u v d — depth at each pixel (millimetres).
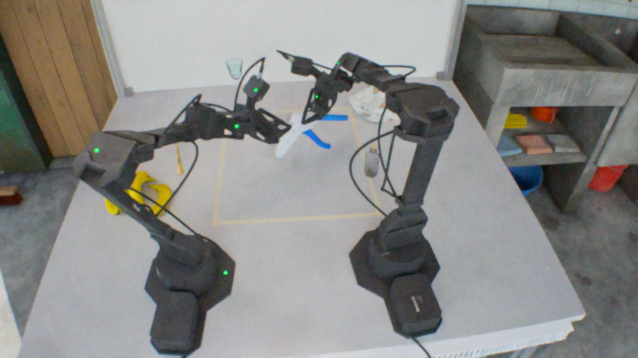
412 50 1568
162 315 835
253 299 931
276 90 1567
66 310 888
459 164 1269
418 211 867
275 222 1097
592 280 1904
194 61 1513
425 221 906
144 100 1526
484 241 1051
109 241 1041
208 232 1070
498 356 1647
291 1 1399
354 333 872
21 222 2158
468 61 1871
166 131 704
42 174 2454
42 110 2315
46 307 890
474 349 842
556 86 1612
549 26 2113
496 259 1009
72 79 2213
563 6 2086
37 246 2040
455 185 1201
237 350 841
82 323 867
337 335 869
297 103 1502
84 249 1019
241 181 1208
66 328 855
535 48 1897
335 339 862
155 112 1466
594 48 1832
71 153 2557
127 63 1483
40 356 799
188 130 778
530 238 1056
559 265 990
